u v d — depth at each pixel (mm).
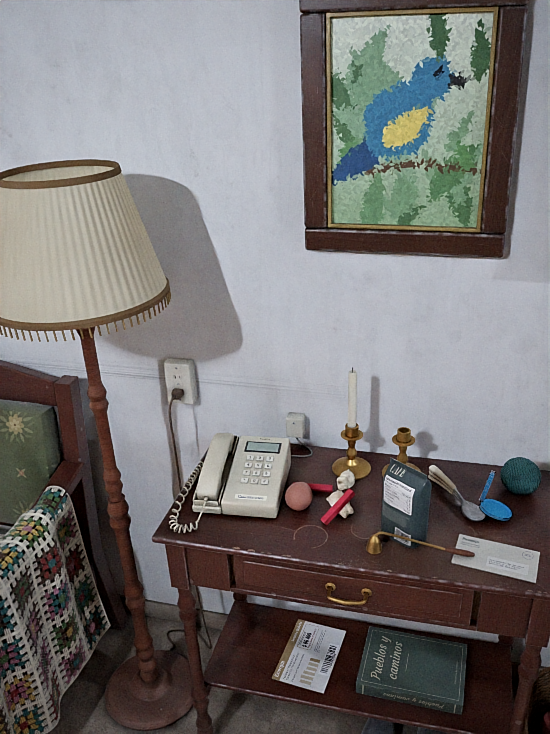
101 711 1863
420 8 1210
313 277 1524
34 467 1781
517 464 1461
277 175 1442
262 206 1481
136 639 1807
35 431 1749
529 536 1366
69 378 1755
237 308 1608
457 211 1367
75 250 1198
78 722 1833
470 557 1317
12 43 1458
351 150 1367
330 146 1364
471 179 1333
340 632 1827
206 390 1735
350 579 1354
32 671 1576
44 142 1544
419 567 1300
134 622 1777
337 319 1555
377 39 1263
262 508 1436
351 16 1248
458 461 1619
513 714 1429
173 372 1690
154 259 1347
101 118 1484
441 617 1342
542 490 1502
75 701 1895
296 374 1647
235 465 1530
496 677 1676
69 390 1730
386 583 1336
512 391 1523
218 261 1566
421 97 1289
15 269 1209
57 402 1752
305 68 1301
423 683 1631
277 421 1722
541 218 1343
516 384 1513
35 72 1474
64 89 1475
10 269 1214
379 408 1630
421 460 1628
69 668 1782
